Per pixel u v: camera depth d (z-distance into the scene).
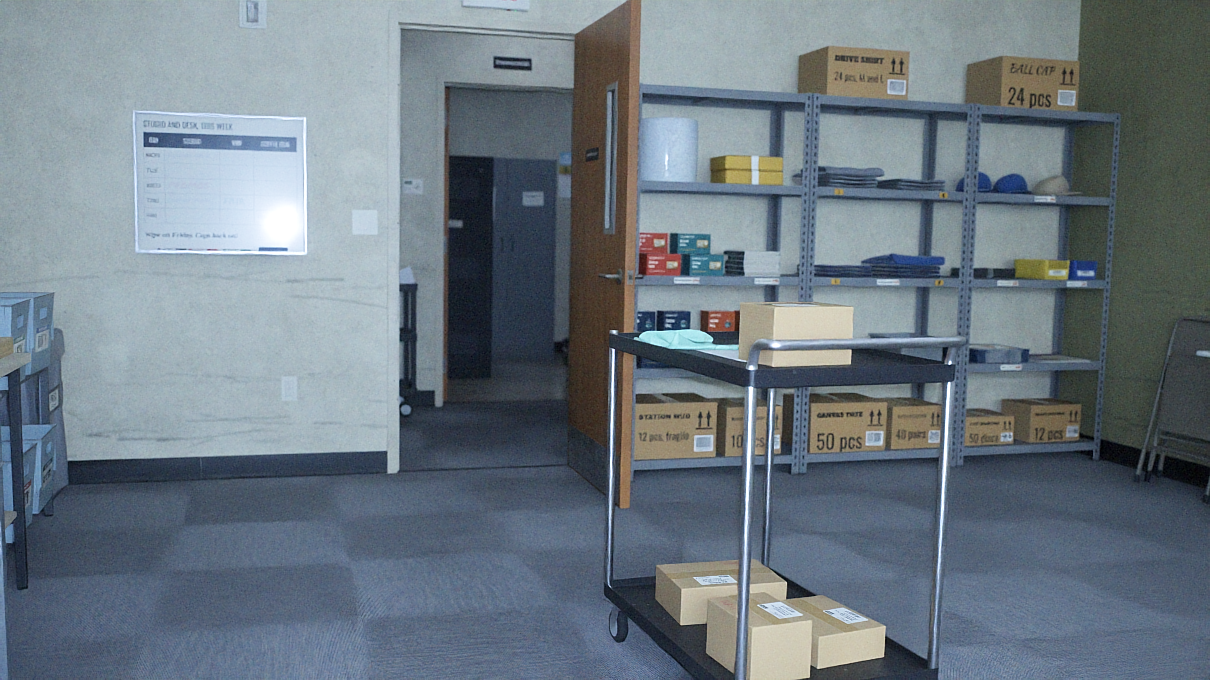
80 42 4.824
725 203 5.726
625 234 4.638
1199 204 5.395
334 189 5.187
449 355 8.824
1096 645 3.247
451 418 6.989
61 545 4.049
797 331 2.607
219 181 5.032
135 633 3.194
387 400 5.350
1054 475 5.622
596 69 5.034
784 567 3.976
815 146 5.379
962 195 5.633
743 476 2.389
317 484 5.116
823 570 3.948
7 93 4.766
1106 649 3.215
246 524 4.401
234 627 3.264
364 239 5.248
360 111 5.182
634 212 4.632
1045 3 6.122
